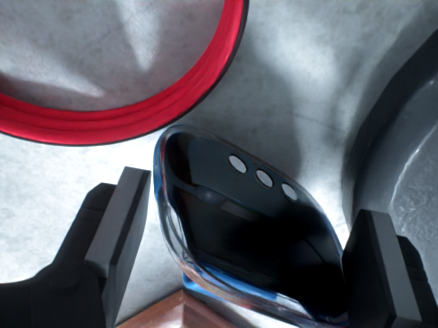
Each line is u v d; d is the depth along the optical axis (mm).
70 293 100
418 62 144
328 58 150
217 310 222
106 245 112
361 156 159
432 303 120
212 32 139
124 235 116
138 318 208
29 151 155
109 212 121
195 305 205
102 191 133
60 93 144
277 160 172
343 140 171
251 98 155
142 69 143
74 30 133
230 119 158
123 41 137
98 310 97
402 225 169
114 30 135
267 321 234
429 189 159
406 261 130
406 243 135
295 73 151
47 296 98
